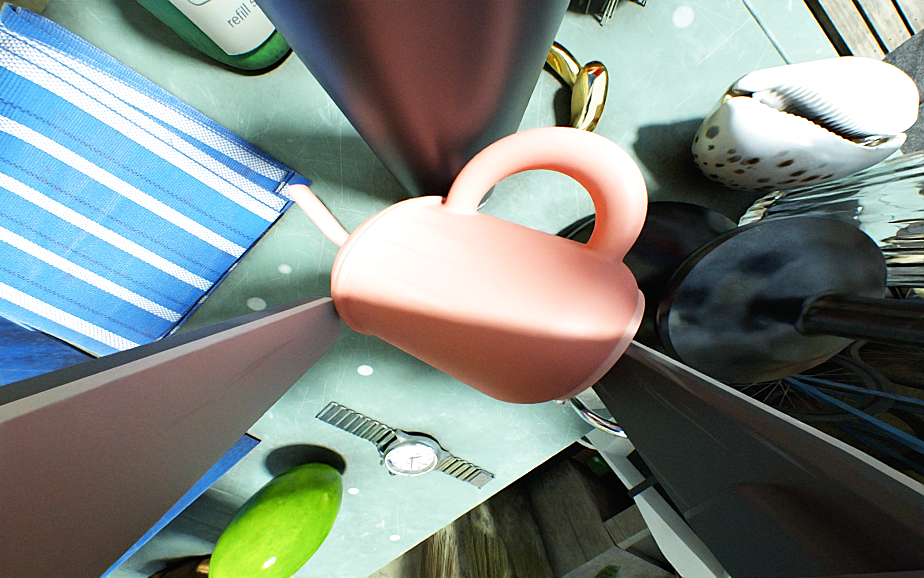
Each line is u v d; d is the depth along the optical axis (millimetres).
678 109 113
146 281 114
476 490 171
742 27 105
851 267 61
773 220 65
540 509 1194
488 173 51
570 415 158
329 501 126
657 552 984
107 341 116
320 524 117
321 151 108
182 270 113
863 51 784
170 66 97
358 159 110
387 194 115
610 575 949
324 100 103
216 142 101
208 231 109
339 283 55
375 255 53
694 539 262
